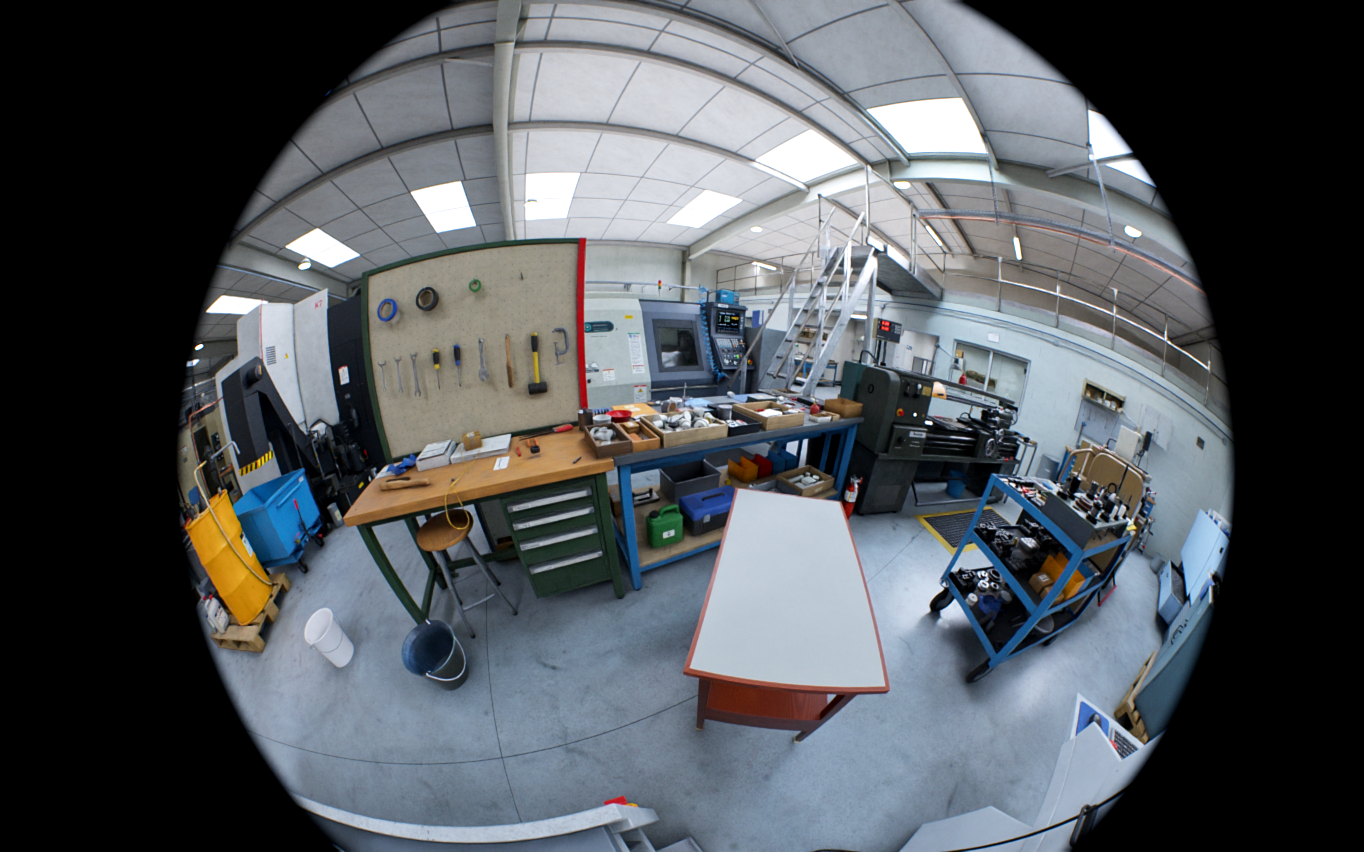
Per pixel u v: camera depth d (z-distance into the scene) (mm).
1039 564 803
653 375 3331
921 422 2066
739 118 2425
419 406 1042
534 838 144
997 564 916
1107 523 412
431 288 821
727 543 980
